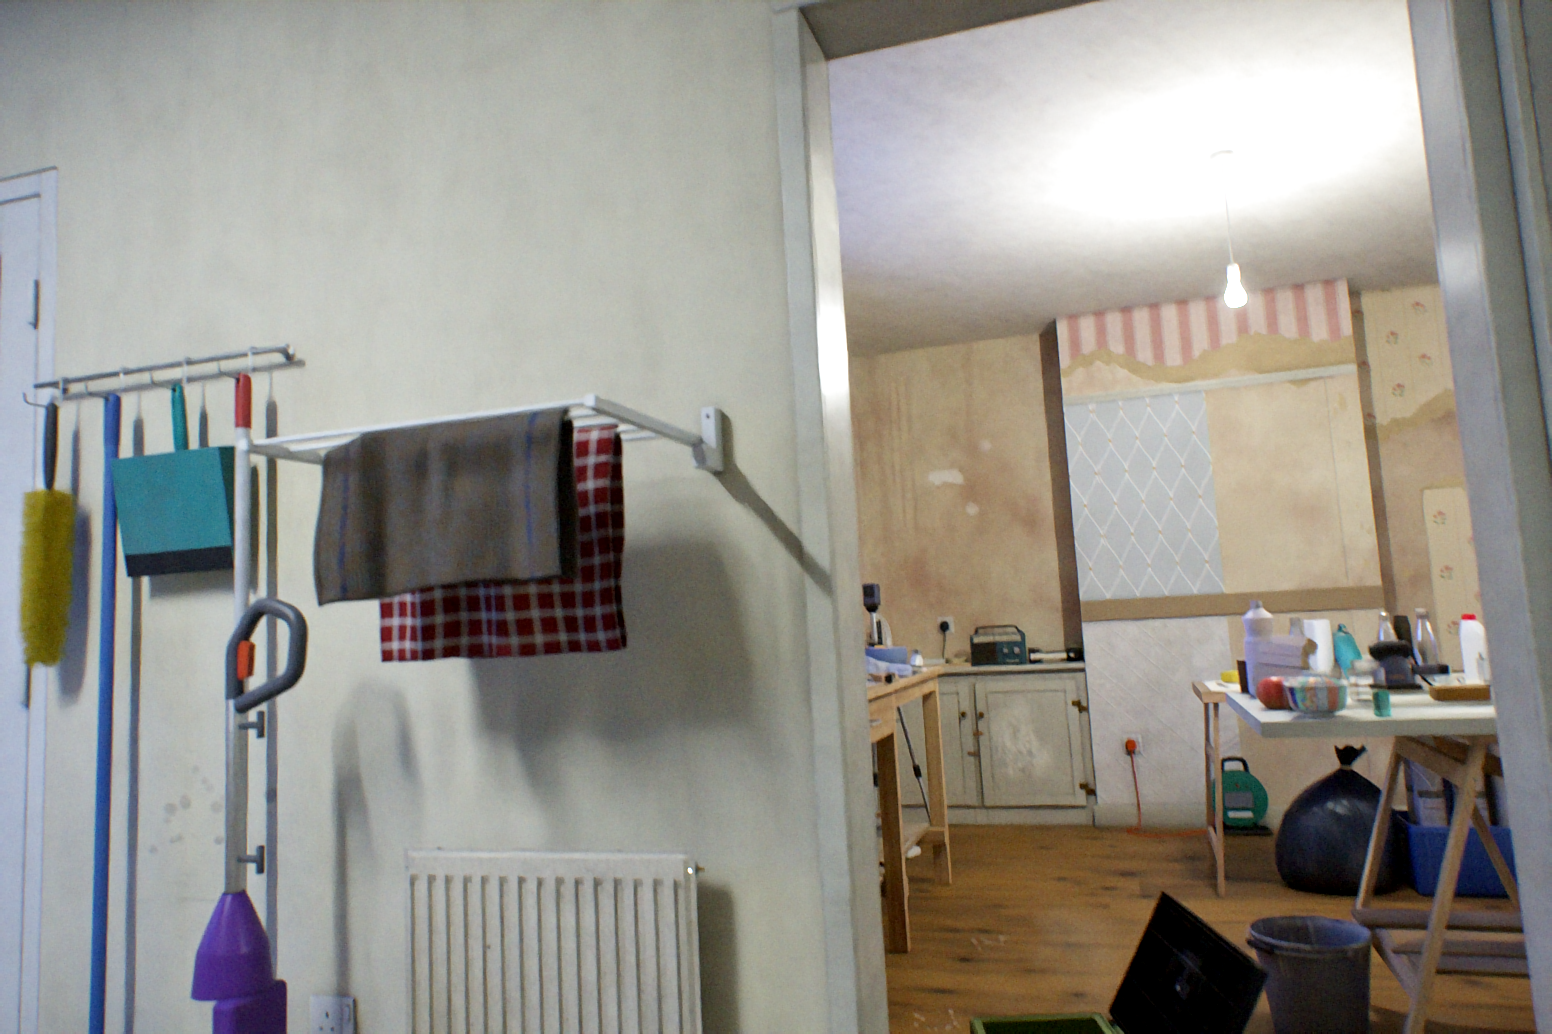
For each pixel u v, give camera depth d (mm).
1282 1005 2580
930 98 3124
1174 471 5273
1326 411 5088
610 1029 1557
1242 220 4271
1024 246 4430
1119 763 5232
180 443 1923
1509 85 1328
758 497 1636
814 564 1580
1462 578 5115
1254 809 4878
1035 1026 2112
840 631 1588
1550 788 1283
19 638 2082
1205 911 3712
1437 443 5198
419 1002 1665
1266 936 2748
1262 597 5091
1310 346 5134
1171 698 5185
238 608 1831
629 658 1679
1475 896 3722
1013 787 5384
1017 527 5779
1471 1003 2776
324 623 1864
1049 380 5796
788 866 1570
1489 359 1353
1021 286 4971
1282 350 5171
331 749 1836
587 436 1537
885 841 3479
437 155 1878
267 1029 1598
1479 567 1462
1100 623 5317
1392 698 2771
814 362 1608
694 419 1681
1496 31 1355
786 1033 1550
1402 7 2786
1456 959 2365
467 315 1829
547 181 1803
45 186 2167
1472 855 3729
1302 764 4987
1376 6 2774
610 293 1747
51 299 2134
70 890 1984
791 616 1603
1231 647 5124
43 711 2044
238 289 1989
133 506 1924
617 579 1519
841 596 1611
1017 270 4735
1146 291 5161
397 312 1874
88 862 1977
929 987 3096
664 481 1687
